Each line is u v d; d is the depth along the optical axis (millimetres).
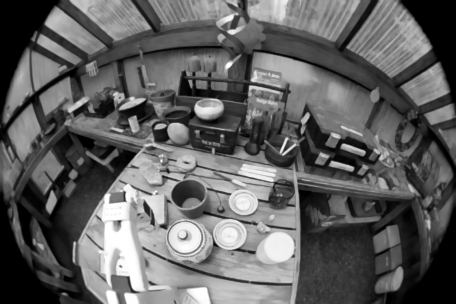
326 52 569
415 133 492
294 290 250
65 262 404
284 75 809
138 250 135
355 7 204
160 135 652
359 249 856
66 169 1186
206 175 560
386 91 521
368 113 749
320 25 468
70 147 1174
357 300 395
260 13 538
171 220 407
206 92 924
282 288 261
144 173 479
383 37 243
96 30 468
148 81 941
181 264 308
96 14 322
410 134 606
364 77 557
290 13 479
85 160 1290
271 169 604
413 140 535
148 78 1004
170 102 840
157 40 713
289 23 559
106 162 1119
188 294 225
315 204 1100
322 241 1022
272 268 312
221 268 312
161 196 440
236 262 328
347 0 193
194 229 303
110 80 1051
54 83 644
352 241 954
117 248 124
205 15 612
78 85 1072
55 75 608
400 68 320
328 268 801
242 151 681
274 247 257
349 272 699
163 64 905
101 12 331
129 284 91
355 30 317
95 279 175
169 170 549
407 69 251
